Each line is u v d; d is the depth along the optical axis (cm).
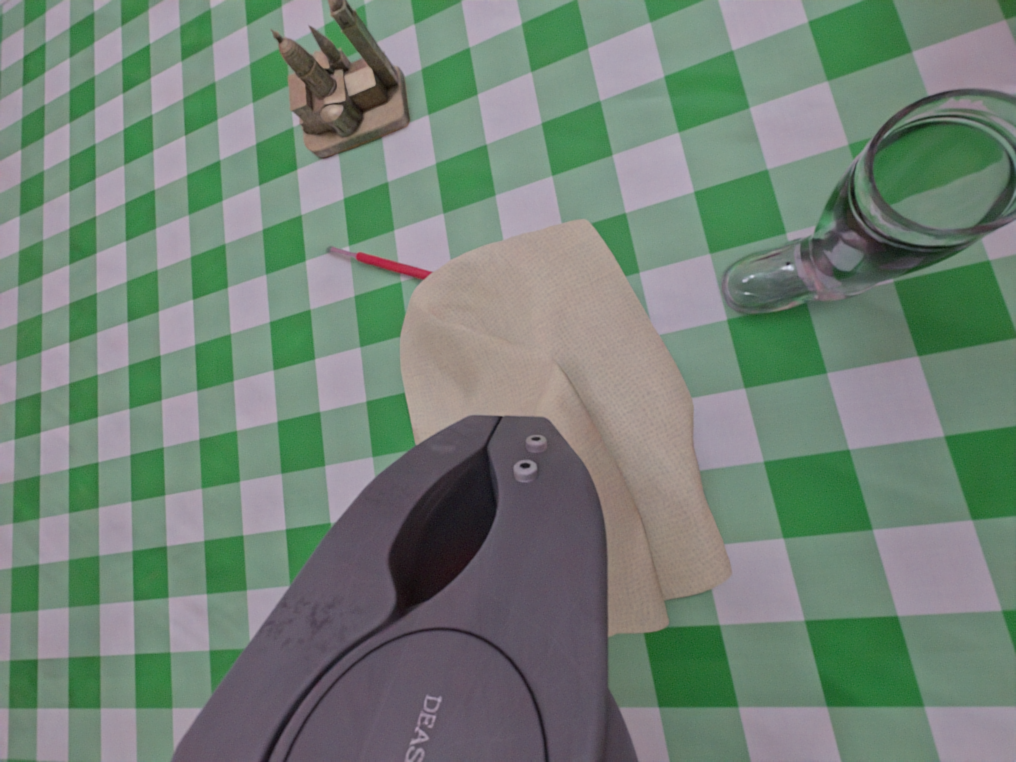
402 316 27.7
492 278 24.3
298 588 8.2
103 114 39.4
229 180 33.6
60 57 42.4
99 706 31.7
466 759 5.7
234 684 6.7
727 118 23.0
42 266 39.6
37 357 38.3
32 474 36.8
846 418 20.0
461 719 6.1
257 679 6.8
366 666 6.8
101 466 34.4
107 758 30.9
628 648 21.7
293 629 7.4
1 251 41.8
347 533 9.2
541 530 8.9
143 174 36.8
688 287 22.7
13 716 34.3
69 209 39.3
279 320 30.6
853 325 20.3
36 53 43.8
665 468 20.1
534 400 21.9
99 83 40.1
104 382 35.4
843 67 21.6
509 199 26.3
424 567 10.6
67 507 35.1
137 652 31.2
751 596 20.4
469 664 6.7
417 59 29.5
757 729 19.7
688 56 24.0
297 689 6.6
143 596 31.6
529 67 26.9
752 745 19.7
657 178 23.8
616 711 7.0
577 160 25.3
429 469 11.2
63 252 38.9
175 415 32.6
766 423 20.9
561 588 7.7
